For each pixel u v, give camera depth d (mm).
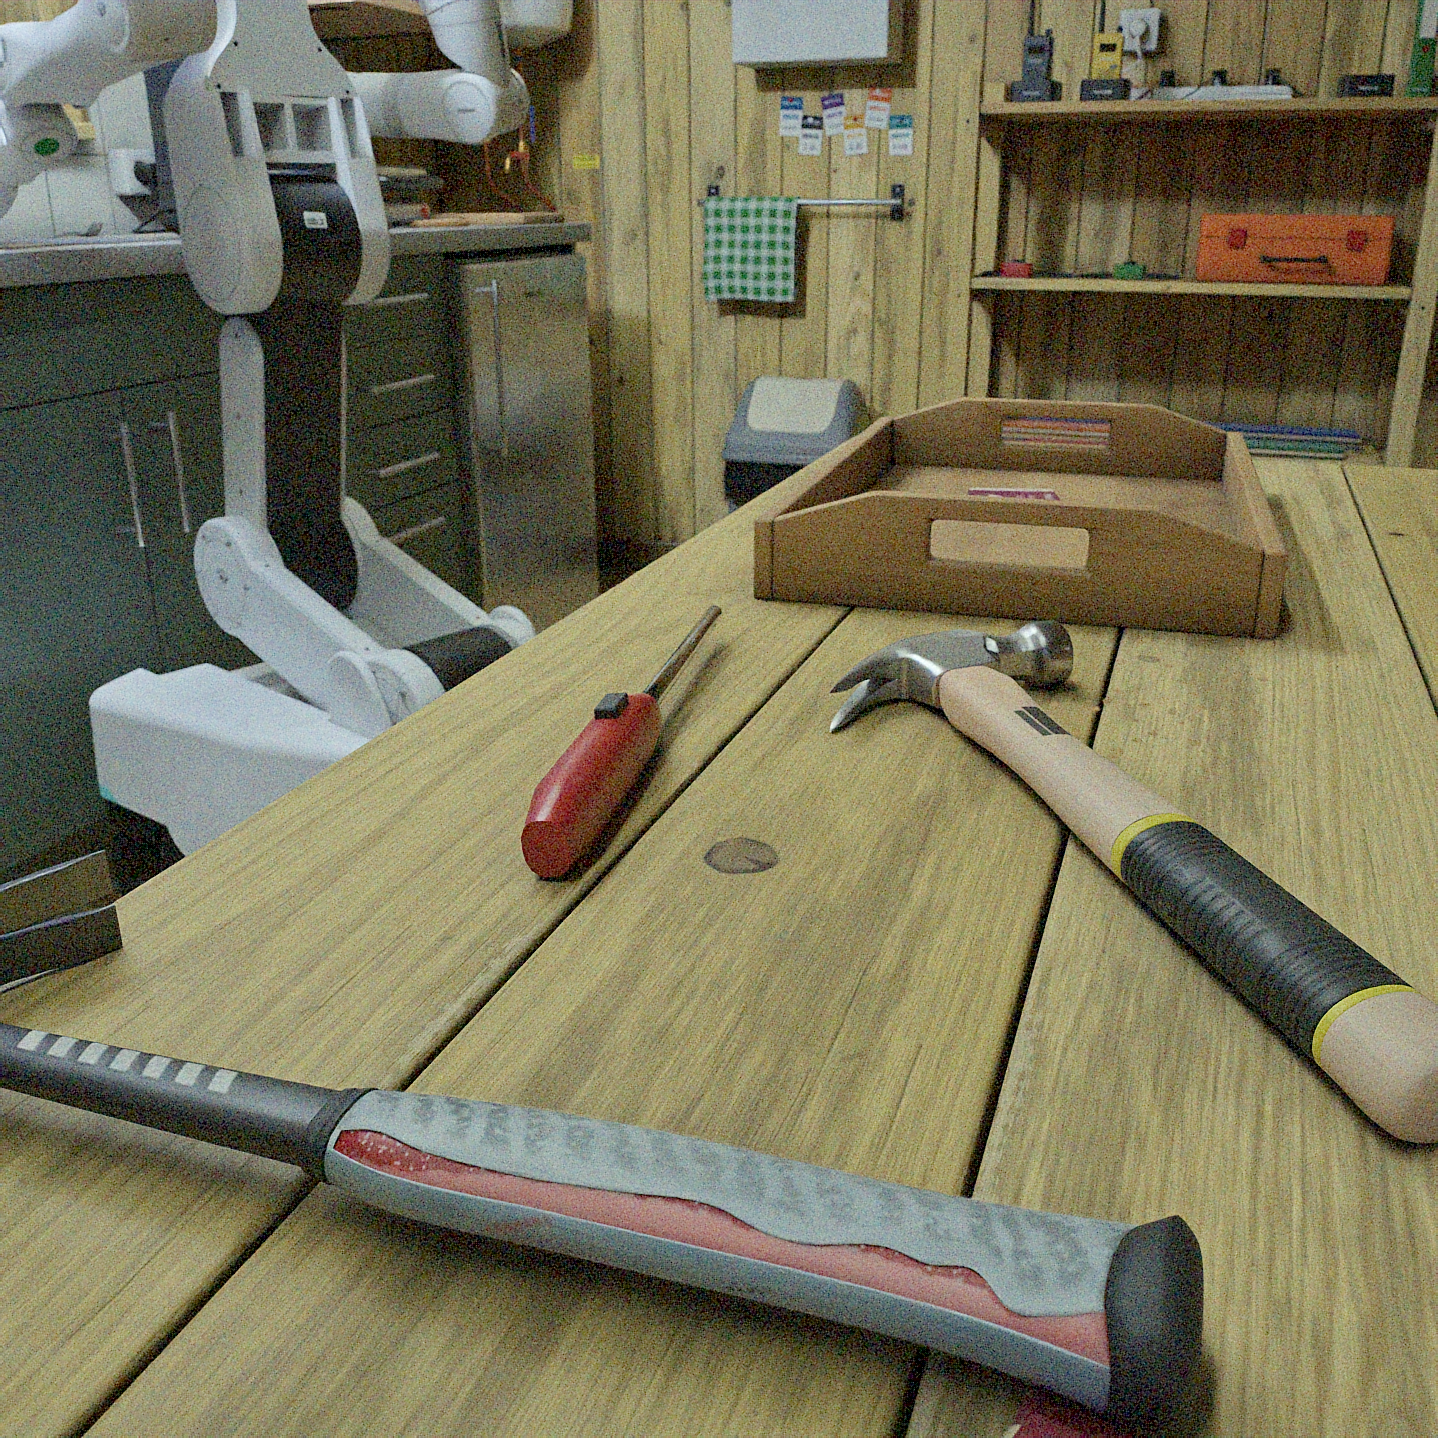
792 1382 249
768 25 2978
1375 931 402
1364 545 849
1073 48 2922
